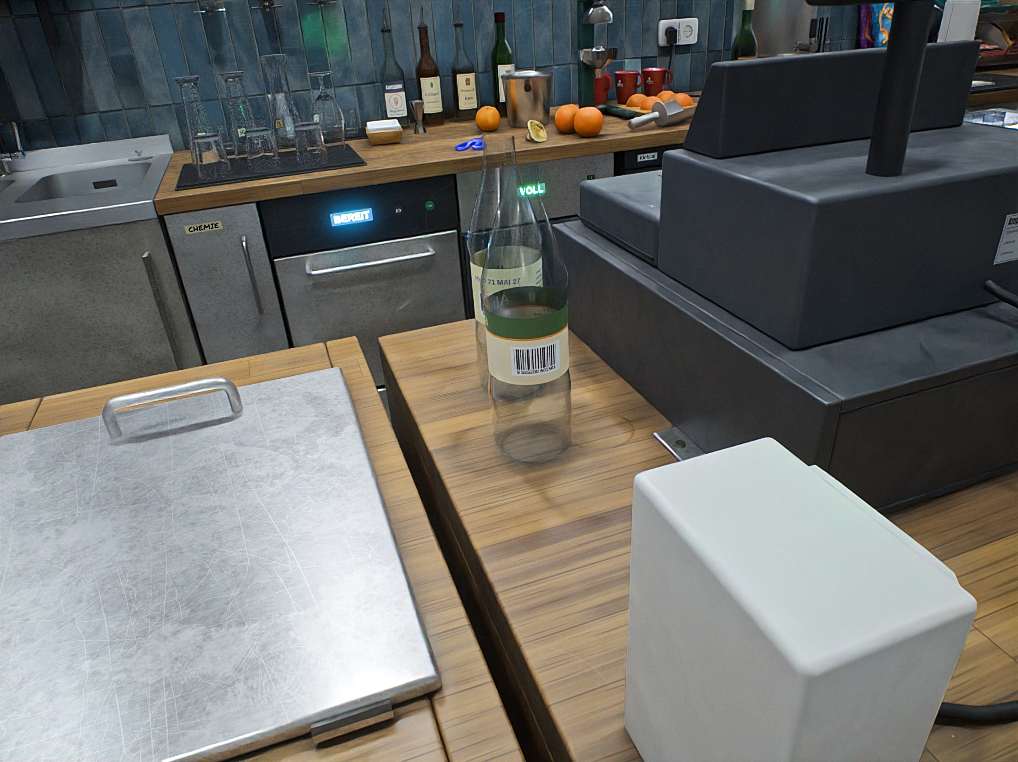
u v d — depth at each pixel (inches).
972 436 18.14
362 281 70.20
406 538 18.72
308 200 64.85
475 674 14.81
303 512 19.12
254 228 64.03
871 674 7.82
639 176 27.96
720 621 8.89
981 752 12.60
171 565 17.55
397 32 83.16
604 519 18.92
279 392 25.21
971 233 18.16
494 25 86.55
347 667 14.54
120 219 59.25
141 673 14.67
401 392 25.96
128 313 63.38
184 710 13.82
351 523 18.60
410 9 82.60
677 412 22.24
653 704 11.71
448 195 69.11
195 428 23.35
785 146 20.60
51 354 62.66
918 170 17.80
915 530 17.80
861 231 16.84
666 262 22.83
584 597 16.53
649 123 77.80
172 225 61.57
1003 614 15.29
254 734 13.30
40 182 71.31
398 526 19.17
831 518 9.39
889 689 8.15
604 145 71.12
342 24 80.83
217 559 17.66
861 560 8.68
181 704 13.95
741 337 18.80
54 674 14.75
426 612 16.41
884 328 18.78
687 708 10.42
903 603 8.04
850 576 8.46
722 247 19.74
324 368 27.81
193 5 75.15
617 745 13.22
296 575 17.00
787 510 9.58
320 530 18.42
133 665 14.86
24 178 72.29
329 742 13.61
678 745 11.06
